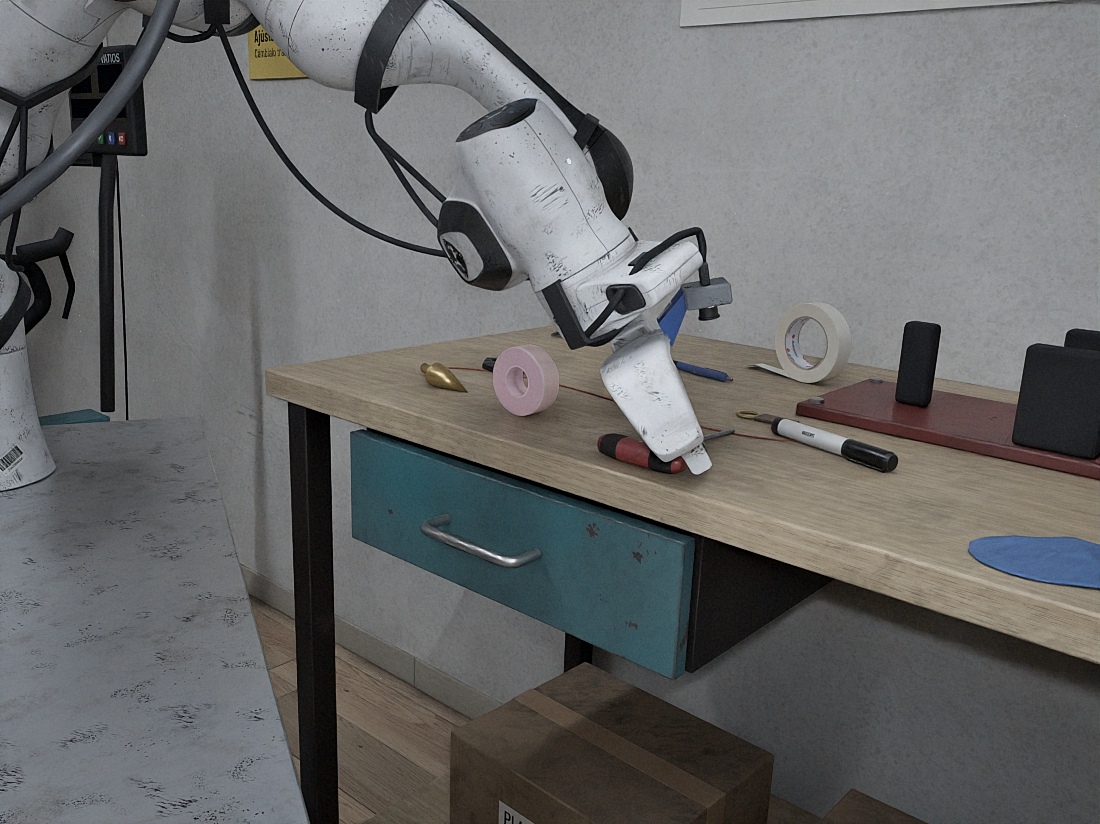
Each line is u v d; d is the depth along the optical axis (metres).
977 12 1.127
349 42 0.793
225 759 0.579
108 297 1.959
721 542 0.802
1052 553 0.656
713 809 1.190
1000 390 1.164
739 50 1.333
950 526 0.706
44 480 1.042
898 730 1.348
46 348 3.088
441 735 1.906
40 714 0.617
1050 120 1.096
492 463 0.896
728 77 1.351
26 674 0.663
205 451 1.163
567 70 1.534
